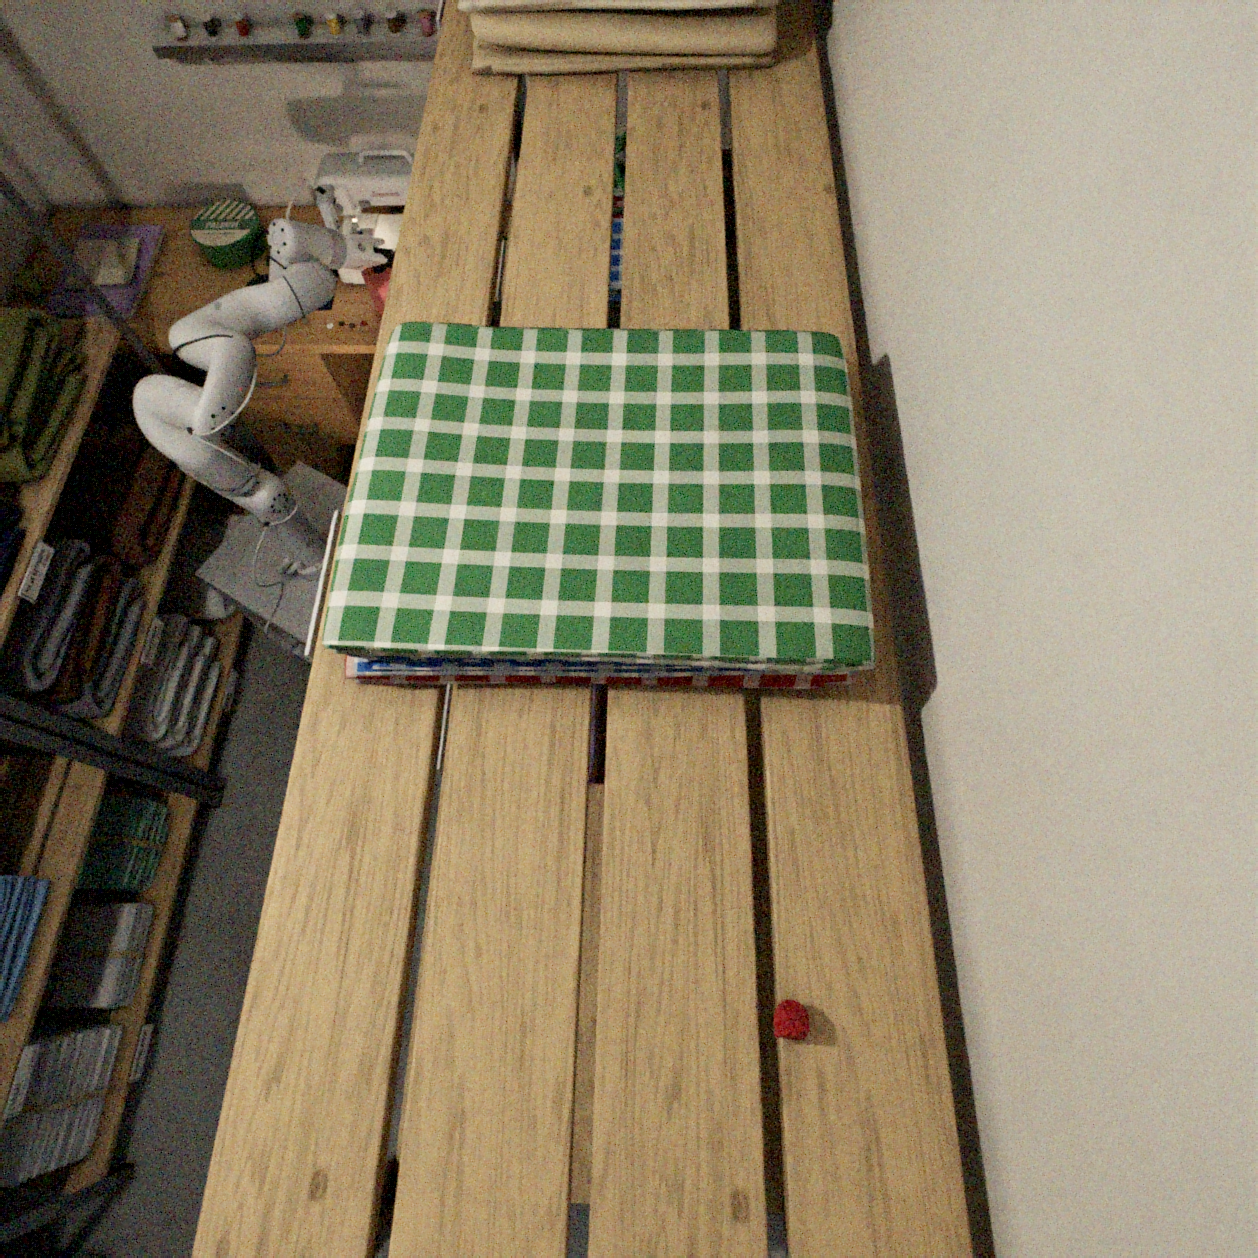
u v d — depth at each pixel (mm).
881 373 625
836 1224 403
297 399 2171
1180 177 277
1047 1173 356
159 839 2073
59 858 1679
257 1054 446
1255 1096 238
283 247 1403
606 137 766
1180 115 278
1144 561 294
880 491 623
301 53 1698
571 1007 450
